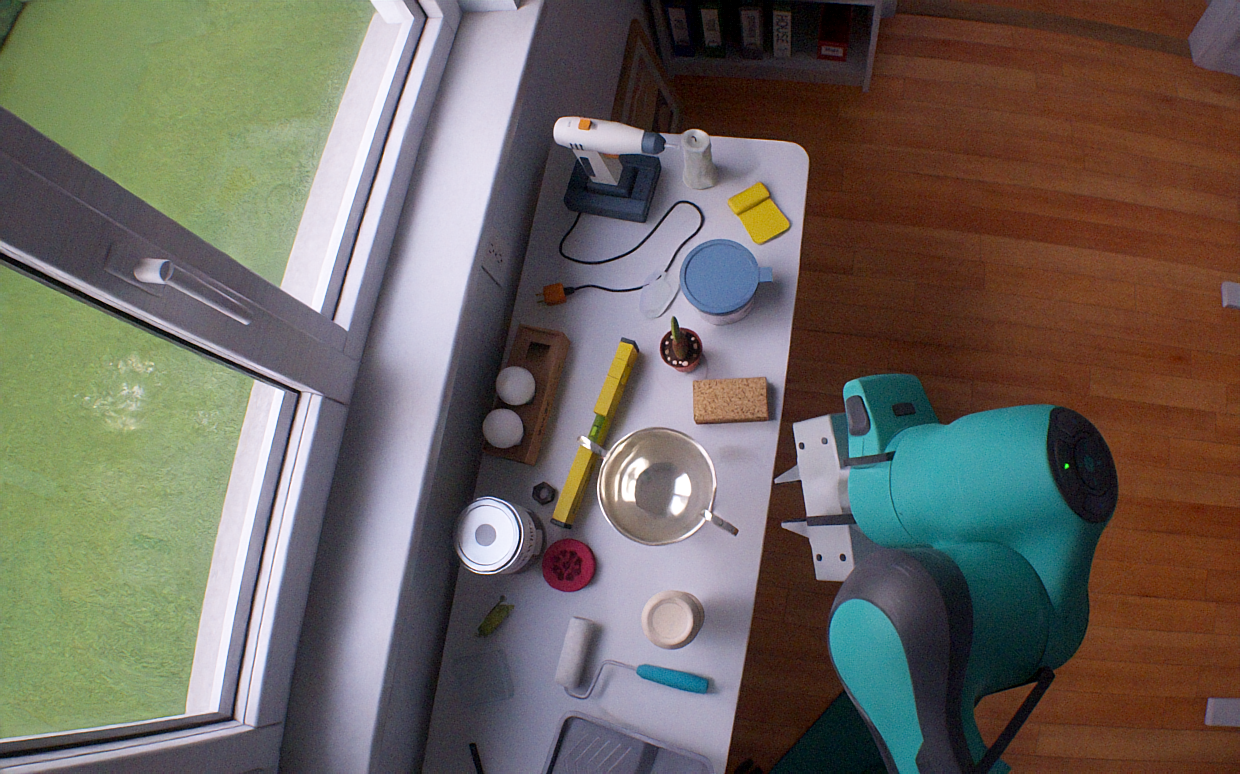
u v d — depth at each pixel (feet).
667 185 4.069
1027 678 1.329
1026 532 1.324
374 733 2.899
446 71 3.693
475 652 3.620
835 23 6.626
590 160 3.743
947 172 6.342
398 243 3.470
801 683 5.528
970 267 6.086
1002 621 1.240
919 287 6.136
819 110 6.750
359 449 3.235
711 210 3.977
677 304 3.878
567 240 4.104
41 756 1.739
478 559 3.339
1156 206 5.848
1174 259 5.699
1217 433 5.261
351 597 3.066
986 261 6.069
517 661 3.568
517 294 4.081
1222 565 4.988
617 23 5.521
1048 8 6.558
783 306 3.761
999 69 6.495
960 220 6.207
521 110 3.967
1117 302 5.732
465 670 3.606
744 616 3.414
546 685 3.510
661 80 6.475
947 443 1.478
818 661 5.546
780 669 5.589
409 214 3.500
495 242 3.828
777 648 5.636
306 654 3.040
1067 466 1.241
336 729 2.928
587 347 3.917
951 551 1.364
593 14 4.929
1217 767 4.566
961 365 5.898
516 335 3.854
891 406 1.731
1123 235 5.857
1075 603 1.307
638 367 3.833
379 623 3.012
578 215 4.091
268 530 2.865
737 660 3.367
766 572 5.807
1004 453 1.329
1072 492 1.228
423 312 3.344
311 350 2.848
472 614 3.674
